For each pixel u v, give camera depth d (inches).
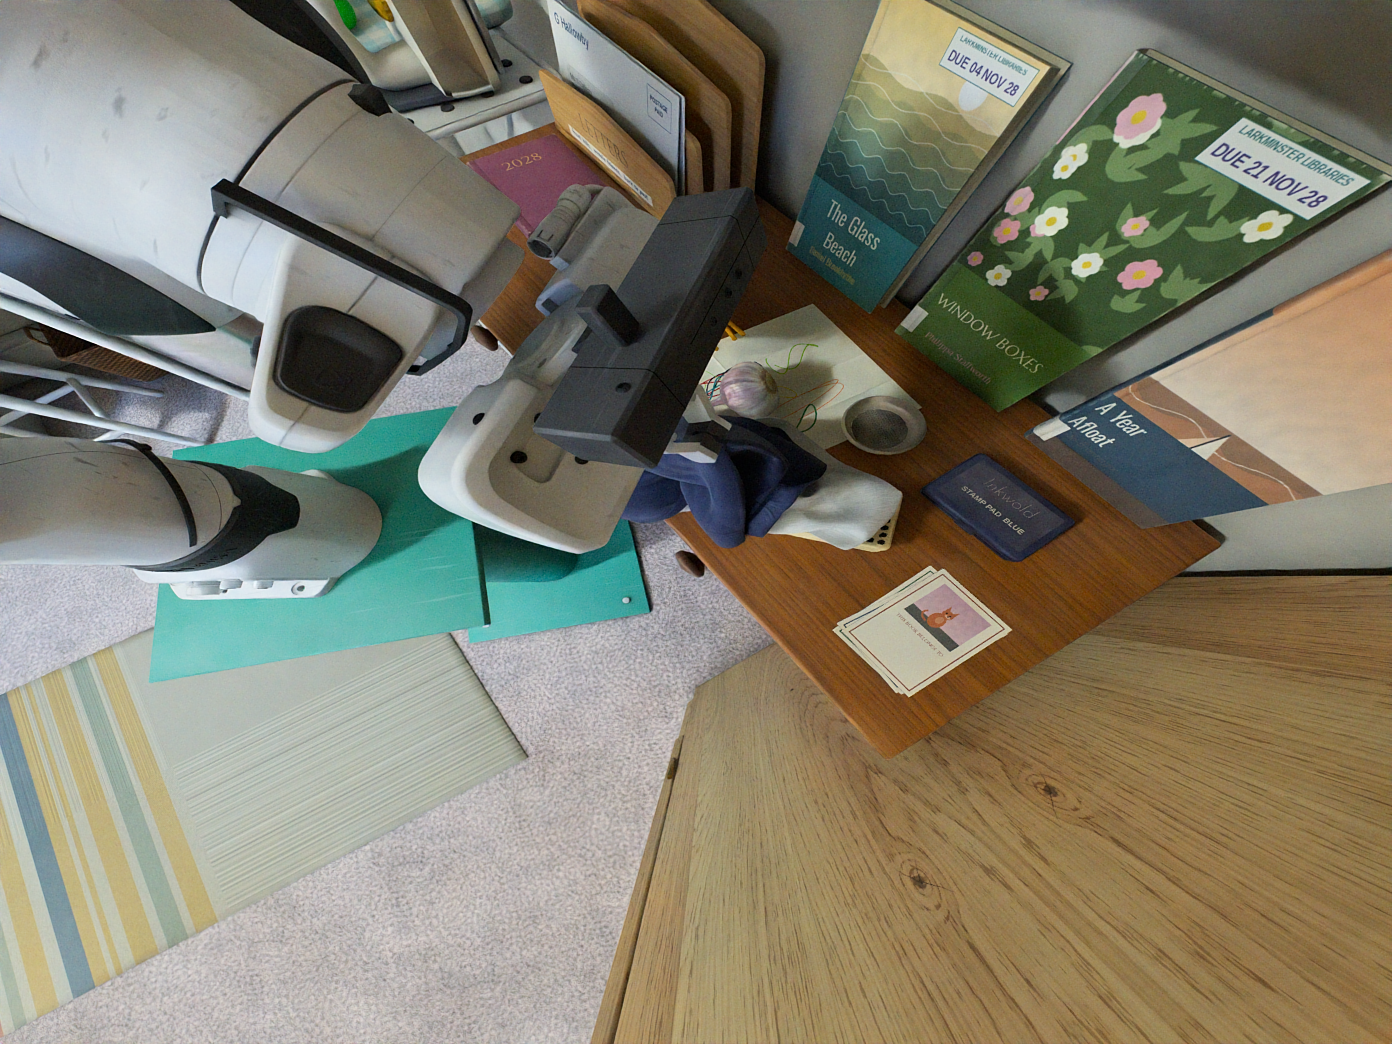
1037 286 11.77
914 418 14.96
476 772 39.87
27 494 10.30
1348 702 8.38
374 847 38.38
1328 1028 5.00
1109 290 10.69
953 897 8.78
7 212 4.39
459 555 18.91
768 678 31.42
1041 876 8.28
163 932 36.73
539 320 16.72
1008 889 8.37
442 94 19.26
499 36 21.12
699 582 44.85
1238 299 9.96
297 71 3.93
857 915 9.52
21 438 11.22
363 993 35.33
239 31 3.78
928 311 14.57
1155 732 10.00
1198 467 11.43
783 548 13.81
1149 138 8.73
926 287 16.25
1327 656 9.56
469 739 40.72
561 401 4.98
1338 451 9.34
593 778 39.65
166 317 6.27
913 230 13.19
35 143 3.50
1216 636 11.91
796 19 13.05
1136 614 14.91
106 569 46.63
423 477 6.63
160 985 35.77
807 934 9.72
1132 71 8.37
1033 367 13.17
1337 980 5.29
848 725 18.15
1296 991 5.37
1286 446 9.91
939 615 13.05
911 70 10.81
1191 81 7.94
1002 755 11.85
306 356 4.36
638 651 42.92
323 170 4.06
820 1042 7.56
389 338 4.73
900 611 13.10
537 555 35.59
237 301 4.85
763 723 23.45
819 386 15.55
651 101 14.78
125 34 3.35
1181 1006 5.76
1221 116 7.94
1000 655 12.71
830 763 16.06
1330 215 7.74
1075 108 9.80
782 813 14.63
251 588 18.30
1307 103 7.54
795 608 13.24
